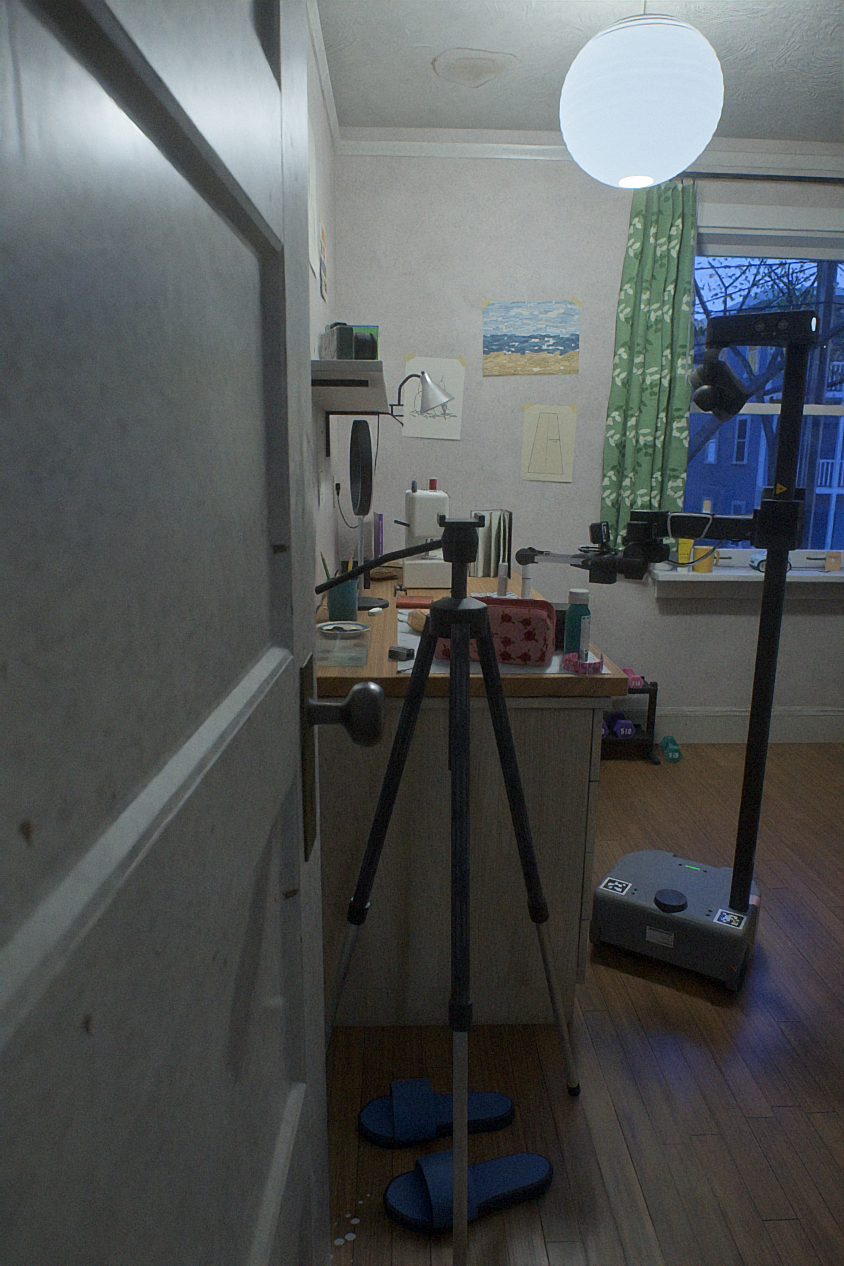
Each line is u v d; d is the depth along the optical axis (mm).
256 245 487
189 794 346
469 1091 1463
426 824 1538
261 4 488
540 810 1539
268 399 539
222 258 421
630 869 1955
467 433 3027
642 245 2787
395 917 1580
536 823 1545
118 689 293
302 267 601
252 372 494
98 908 254
